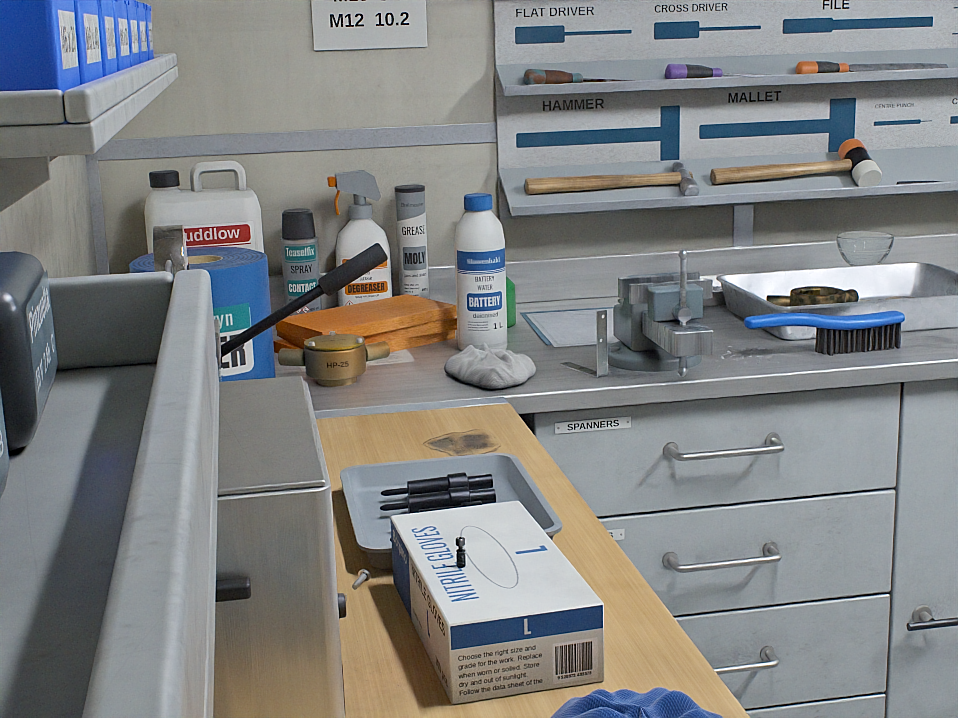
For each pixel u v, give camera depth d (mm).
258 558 908
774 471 1980
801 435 1974
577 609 1016
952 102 2517
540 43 2343
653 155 2431
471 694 1010
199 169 2188
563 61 2359
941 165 2487
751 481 1977
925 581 2076
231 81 2275
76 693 221
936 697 2132
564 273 2452
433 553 1126
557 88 2289
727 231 2510
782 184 2407
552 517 1304
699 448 1948
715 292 2353
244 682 927
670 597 1998
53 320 430
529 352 2084
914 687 2119
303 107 2308
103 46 906
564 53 2356
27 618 251
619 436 1919
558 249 2456
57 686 224
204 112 2278
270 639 923
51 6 645
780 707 2084
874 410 1987
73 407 392
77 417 382
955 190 2562
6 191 641
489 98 2365
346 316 2116
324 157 2335
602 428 1909
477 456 1495
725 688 1022
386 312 2136
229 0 2243
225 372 1792
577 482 1924
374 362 2050
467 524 1189
